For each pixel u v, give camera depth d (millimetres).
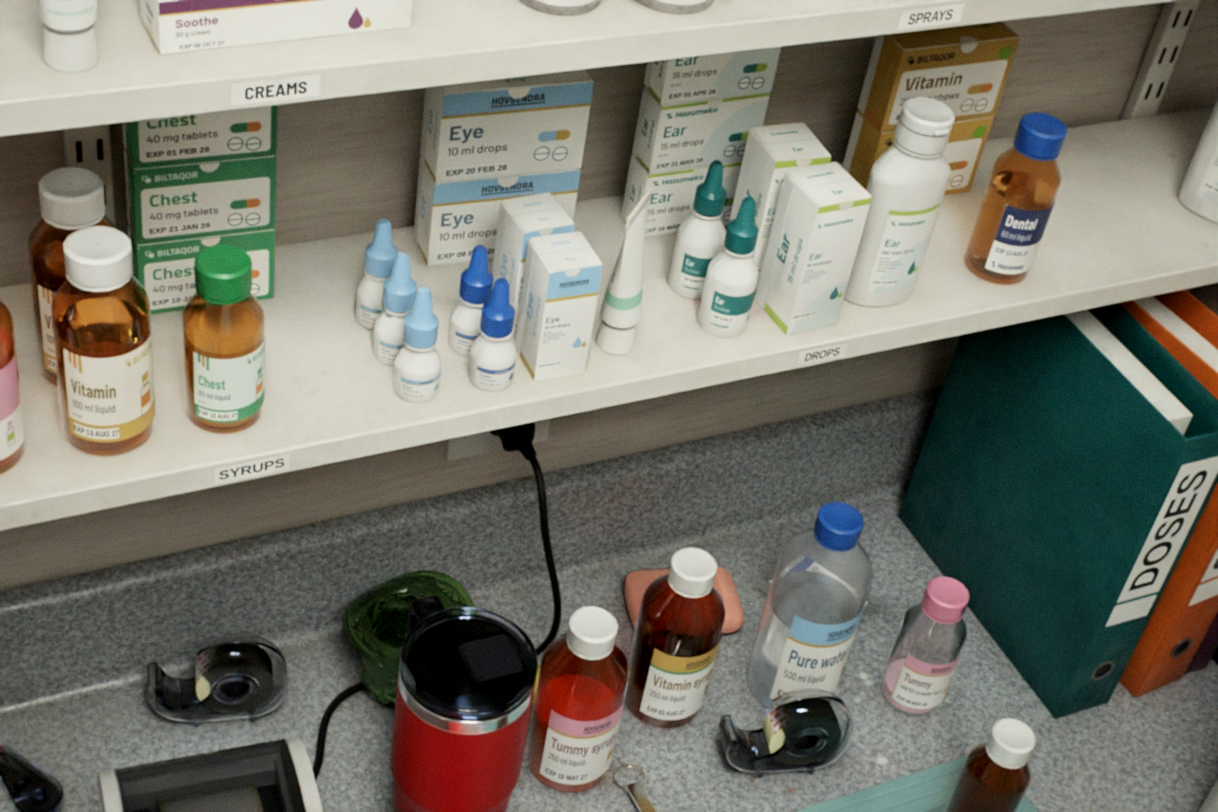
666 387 1065
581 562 1436
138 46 805
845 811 1281
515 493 1352
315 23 828
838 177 1067
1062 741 1365
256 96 807
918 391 1524
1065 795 1324
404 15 847
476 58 847
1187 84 1413
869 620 1437
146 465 936
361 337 1044
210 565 1254
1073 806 1316
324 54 822
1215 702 1419
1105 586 1295
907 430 1516
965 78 1189
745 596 1439
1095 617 1312
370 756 1264
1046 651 1375
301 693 1299
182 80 788
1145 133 1371
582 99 1067
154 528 1235
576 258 996
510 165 1079
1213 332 1318
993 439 1391
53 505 914
